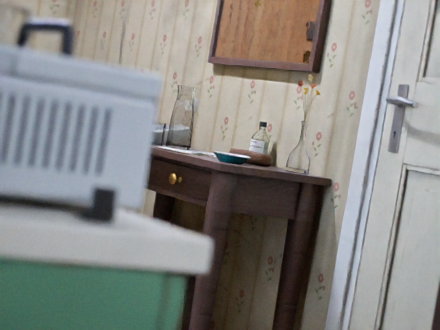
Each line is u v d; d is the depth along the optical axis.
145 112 0.956
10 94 0.889
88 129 0.929
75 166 0.927
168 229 0.947
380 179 3.121
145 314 0.900
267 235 3.546
